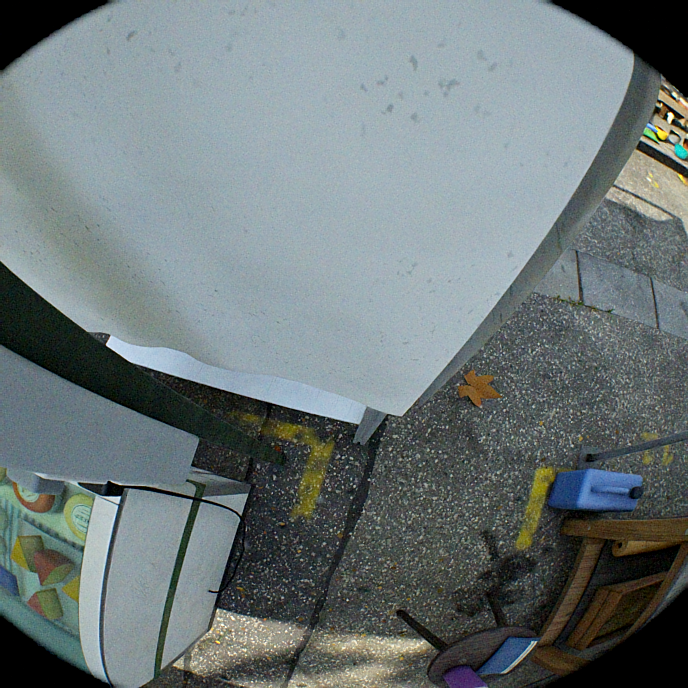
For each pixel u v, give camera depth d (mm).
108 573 369
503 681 812
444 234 176
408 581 1108
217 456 1299
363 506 1227
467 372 1408
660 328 1474
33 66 90
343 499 1238
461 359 375
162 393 365
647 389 1354
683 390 1340
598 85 74
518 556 1121
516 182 134
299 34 87
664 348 1428
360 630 1025
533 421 1327
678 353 1416
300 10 75
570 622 777
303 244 217
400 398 469
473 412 1349
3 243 328
